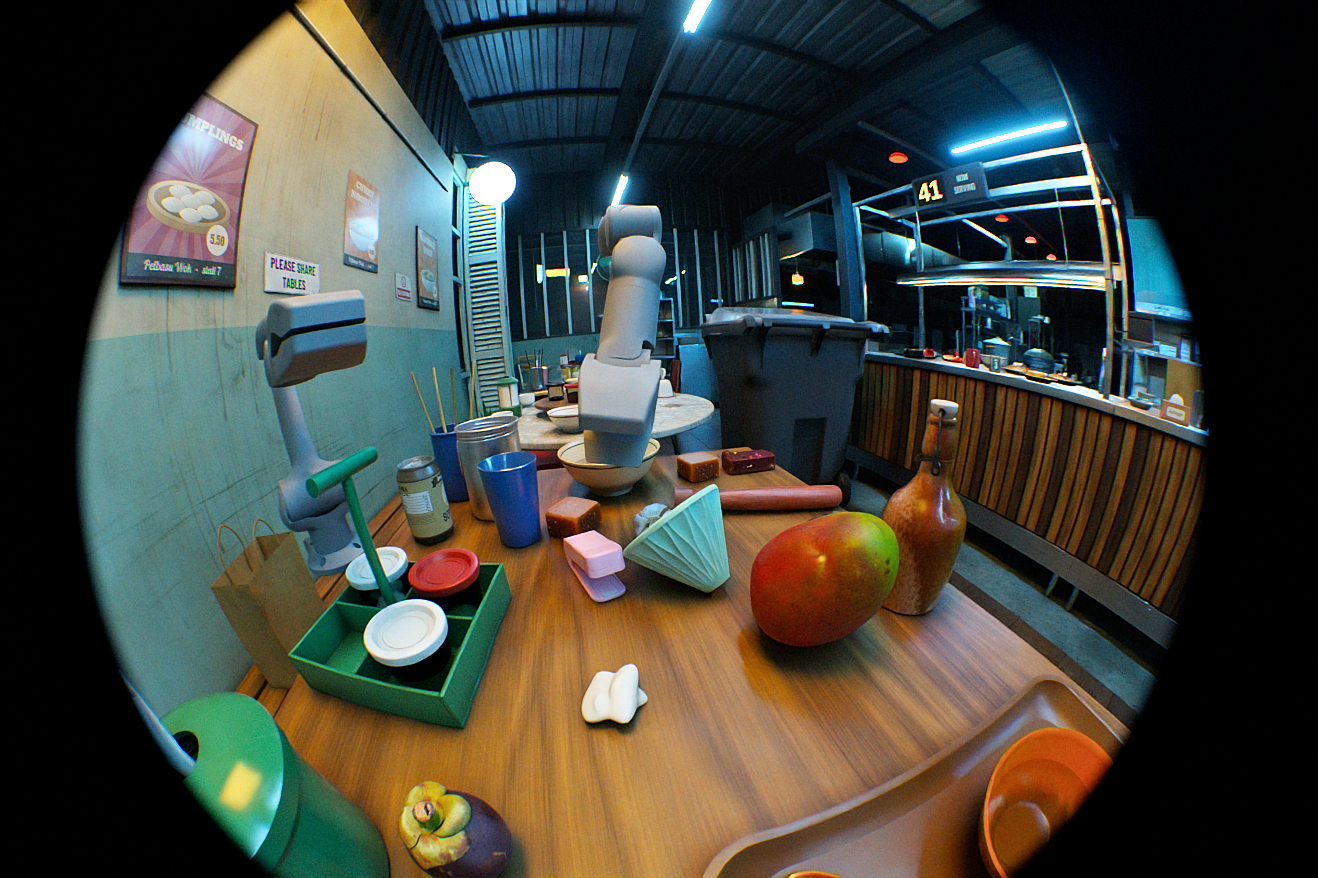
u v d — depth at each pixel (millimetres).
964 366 1419
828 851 99
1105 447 601
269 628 382
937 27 723
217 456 454
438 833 86
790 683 234
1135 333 475
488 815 112
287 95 359
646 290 404
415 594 303
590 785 166
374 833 92
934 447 247
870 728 176
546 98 2365
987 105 1274
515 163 3711
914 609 267
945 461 250
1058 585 894
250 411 578
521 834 126
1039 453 943
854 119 1717
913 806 105
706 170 4360
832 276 4862
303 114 471
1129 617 389
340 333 193
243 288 497
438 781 152
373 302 1259
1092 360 4503
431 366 1999
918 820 94
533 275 6654
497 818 115
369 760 150
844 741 173
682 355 4691
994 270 1192
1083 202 585
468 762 172
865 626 275
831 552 217
